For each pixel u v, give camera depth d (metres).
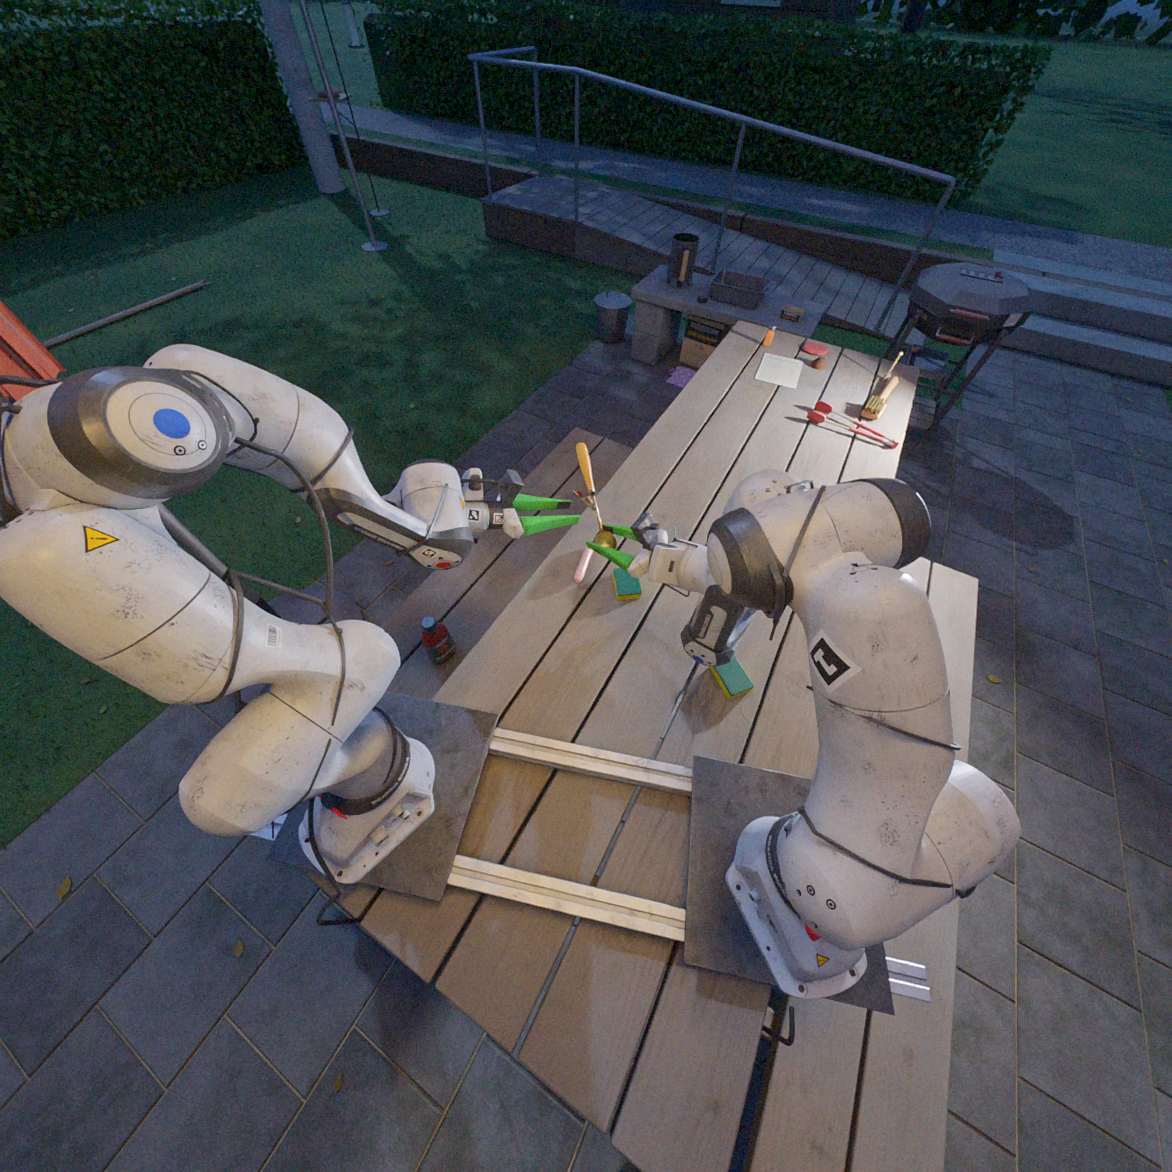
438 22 5.806
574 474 1.800
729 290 2.665
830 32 4.255
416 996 1.205
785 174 5.105
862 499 0.447
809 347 1.839
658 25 4.716
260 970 1.229
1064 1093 1.130
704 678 0.980
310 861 0.726
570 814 0.817
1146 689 1.787
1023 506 2.397
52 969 1.218
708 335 2.937
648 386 2.989
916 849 0.400
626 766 0.837
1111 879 1.404
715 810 0.785
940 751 0.393
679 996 0.676
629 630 1.047
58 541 0.342
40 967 1.219
